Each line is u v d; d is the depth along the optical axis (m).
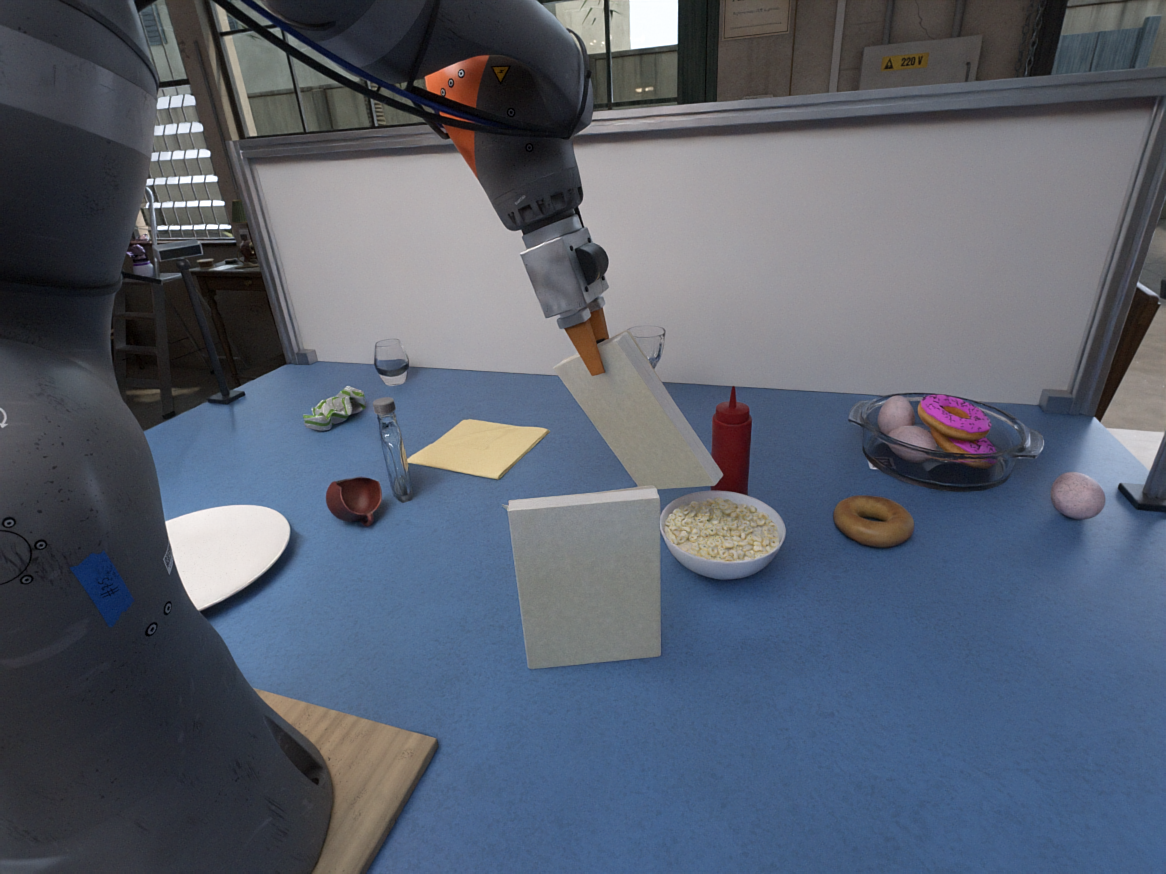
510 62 0.571
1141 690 0.599
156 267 3.558
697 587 0.772
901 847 0.483
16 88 0.278
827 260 1.200
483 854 0.497
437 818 0.526
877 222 1.145
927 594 0.737
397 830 0.519
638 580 0.627
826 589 0.755
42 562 0.291
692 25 2.574
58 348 0.370
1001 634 0.674
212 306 3.459
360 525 0.947
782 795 0.526
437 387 1.473
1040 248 1.083
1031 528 0.841
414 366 1.623
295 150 1.420
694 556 0.733
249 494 1.056
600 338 0.732
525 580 0.617
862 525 0.819
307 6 0.420
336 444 1.217
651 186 1.245
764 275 1.248
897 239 1.147
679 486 0.762
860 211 1.146
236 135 3.614
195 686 0.401
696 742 0.577
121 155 0.325
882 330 1.222
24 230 0.311
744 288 1.272
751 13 2.484
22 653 0.294
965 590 0.739
